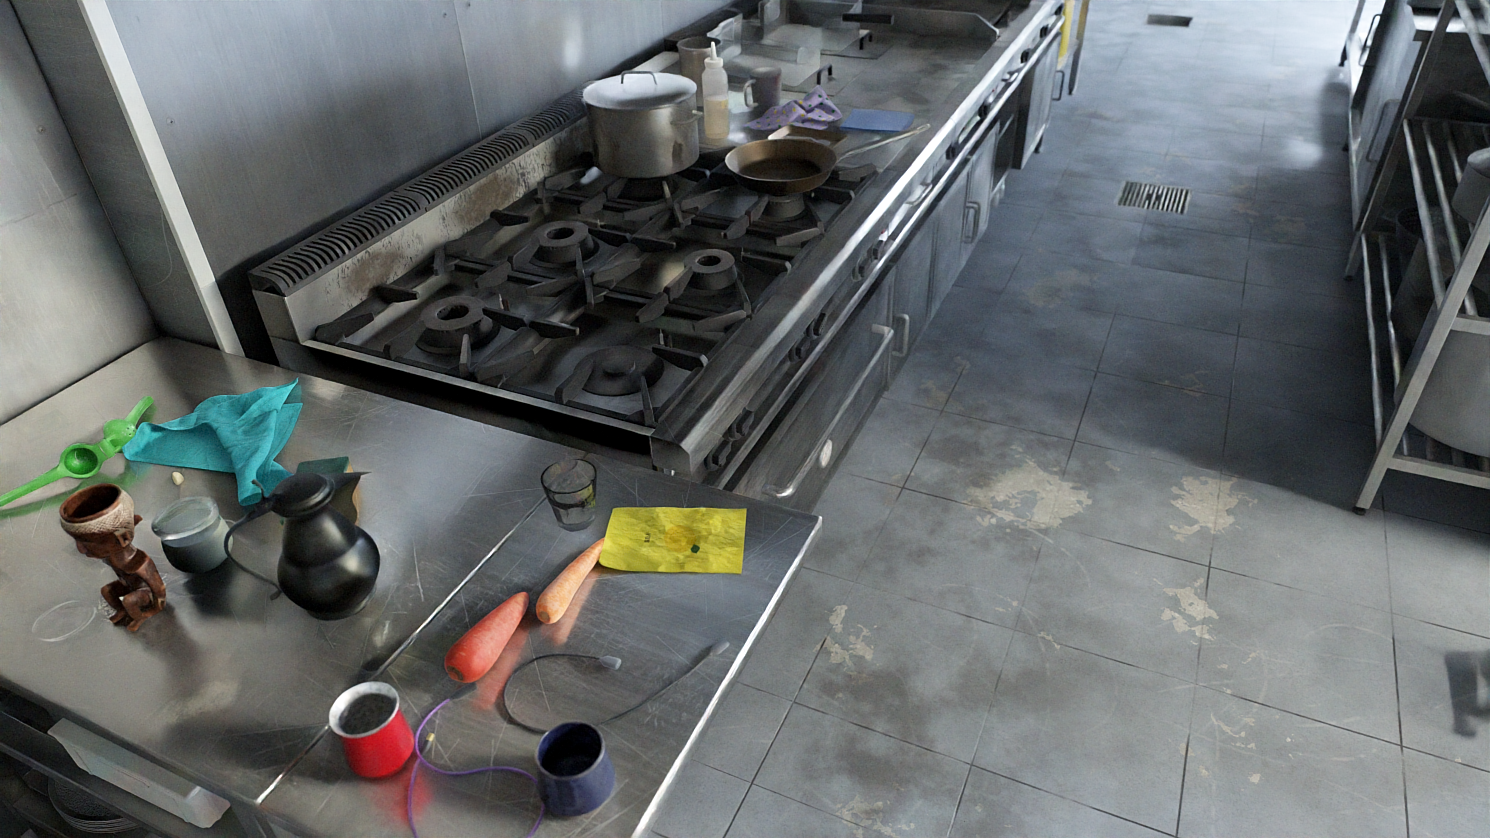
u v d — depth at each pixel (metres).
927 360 3.370
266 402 1.772
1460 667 2.254
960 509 2.752
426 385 1.850
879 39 3.500
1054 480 2.837
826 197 2.417
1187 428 3.010
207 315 1.954
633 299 2.051
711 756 2.138
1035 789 2.045
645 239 2.219
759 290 2.163
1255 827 1.960
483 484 1.612
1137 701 2.212
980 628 2.401
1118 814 1.993
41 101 1.760
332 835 1.116
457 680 1.266
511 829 1.114
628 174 2.487
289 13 1.974
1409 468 2.547
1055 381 3.240
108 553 1.315
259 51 1.932
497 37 2.551
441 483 1.618
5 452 1.733
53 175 1.807
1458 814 1.966
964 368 3.323
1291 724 2.149
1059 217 4.236
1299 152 4.713
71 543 1.532
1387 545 2.577
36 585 1.460
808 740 2.162
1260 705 2.191
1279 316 3.516
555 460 1.656
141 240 1.912
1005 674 2.286
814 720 2.203
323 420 1.776
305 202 2.114
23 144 1.749
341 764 1.191
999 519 2.713
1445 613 2.384
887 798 2.041
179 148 1.826
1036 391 3.198
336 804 1.147
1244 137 4.891
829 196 2.411
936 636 2.386
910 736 2.160
